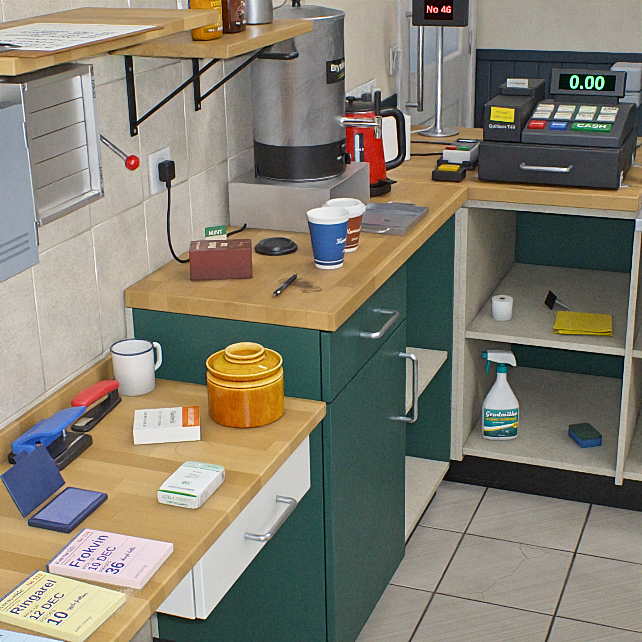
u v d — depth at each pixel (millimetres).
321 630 2435
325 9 2624
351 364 2336
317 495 2324
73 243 2145
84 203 2073
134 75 2286
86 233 2183
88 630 1514
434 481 3217
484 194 3042
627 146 3070
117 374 2226
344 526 2408
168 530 1764
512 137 3033
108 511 1821
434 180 3107
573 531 3185
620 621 2797
